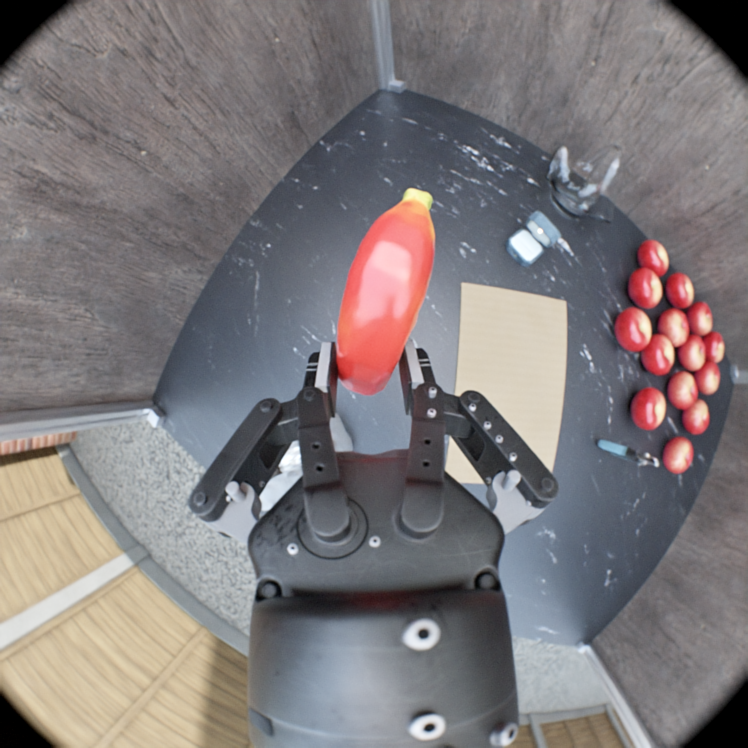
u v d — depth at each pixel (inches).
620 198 14.93
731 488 9.92
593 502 16.70
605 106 8.11
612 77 5.32
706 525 11.37
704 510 12.69
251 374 19.22
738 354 11.96
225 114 10.24
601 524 16.54
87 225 7.72
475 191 17.58
